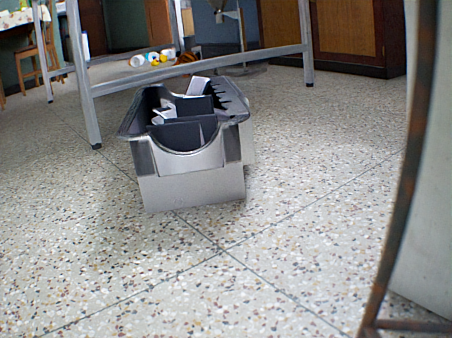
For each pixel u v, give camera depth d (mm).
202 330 467
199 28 2684
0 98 2468
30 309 509
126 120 782
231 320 481
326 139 1076
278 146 1063
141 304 523
